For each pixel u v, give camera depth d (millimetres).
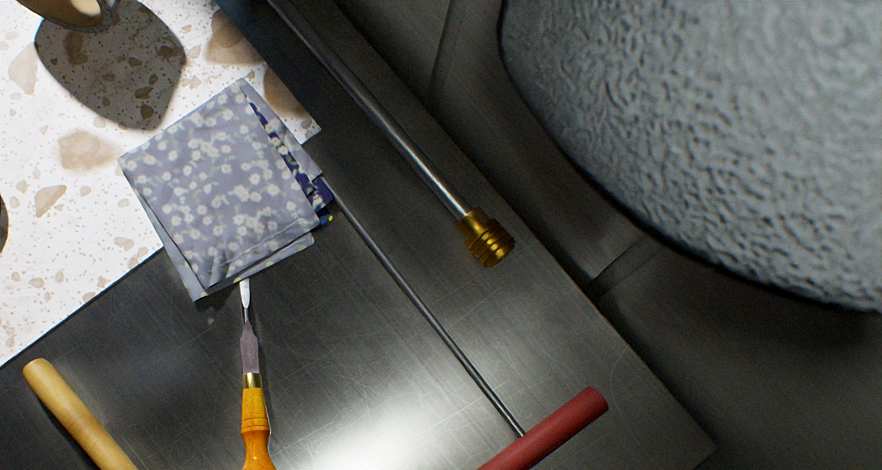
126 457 557
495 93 527
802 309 410
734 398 523
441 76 584
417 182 608
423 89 613
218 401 583
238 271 594
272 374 586
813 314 406
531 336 588
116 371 588
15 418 583
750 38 139
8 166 612
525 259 598
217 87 620
